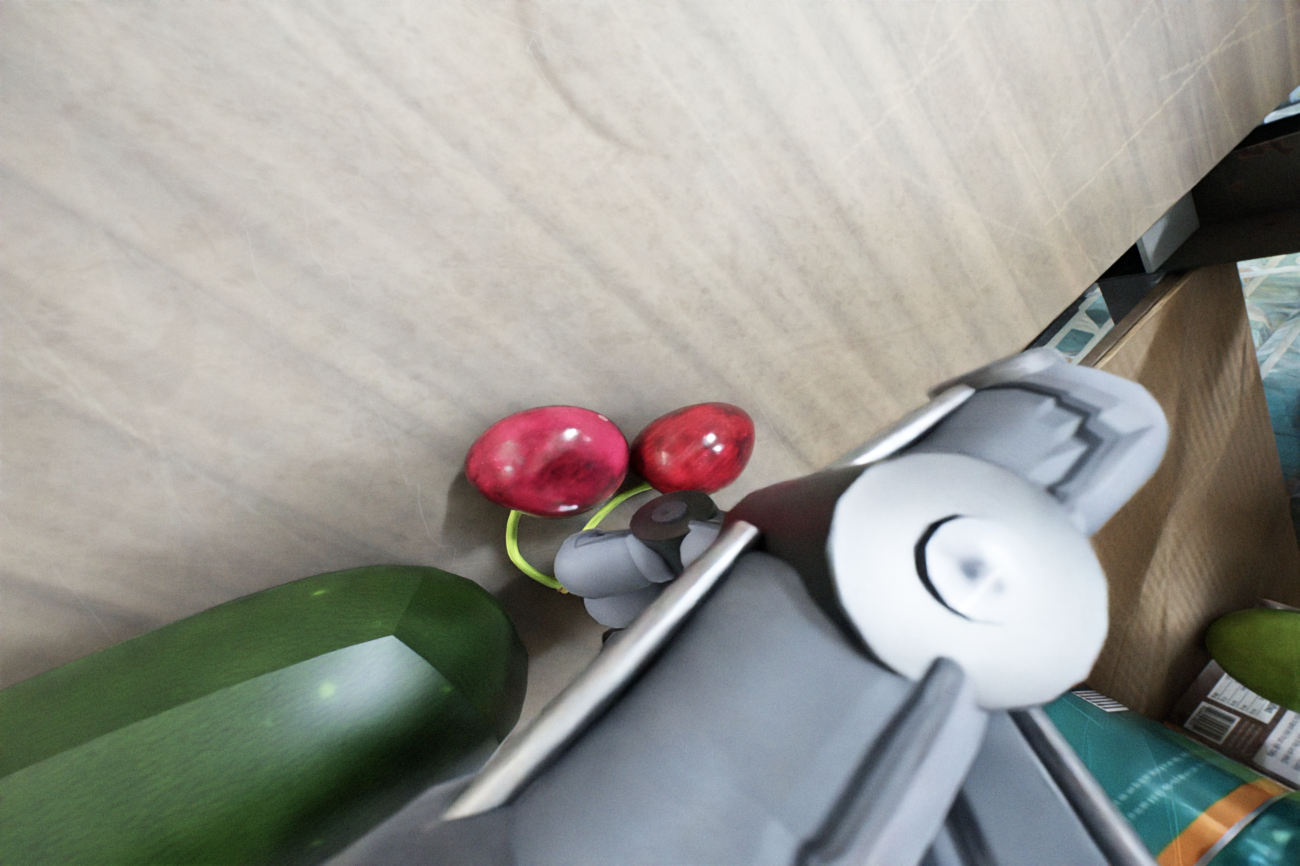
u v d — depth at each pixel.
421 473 0.080
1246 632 0.243
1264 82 0.156
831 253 0.103
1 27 0.053
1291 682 0.223
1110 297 0.234
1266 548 0.280
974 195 0.116
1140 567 0.216
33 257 0.057
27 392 0.060
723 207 0.091
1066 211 0.131
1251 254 0.161
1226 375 0.207
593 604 0.066
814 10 0.089
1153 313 0.172
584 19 0.075
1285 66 0.159
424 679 0.051
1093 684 0.225
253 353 0.068
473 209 0.075
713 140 0.087
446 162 0.072
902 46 0.099
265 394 0.069
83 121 0.057
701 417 0.075
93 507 0.065
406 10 0.066
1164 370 0.184
